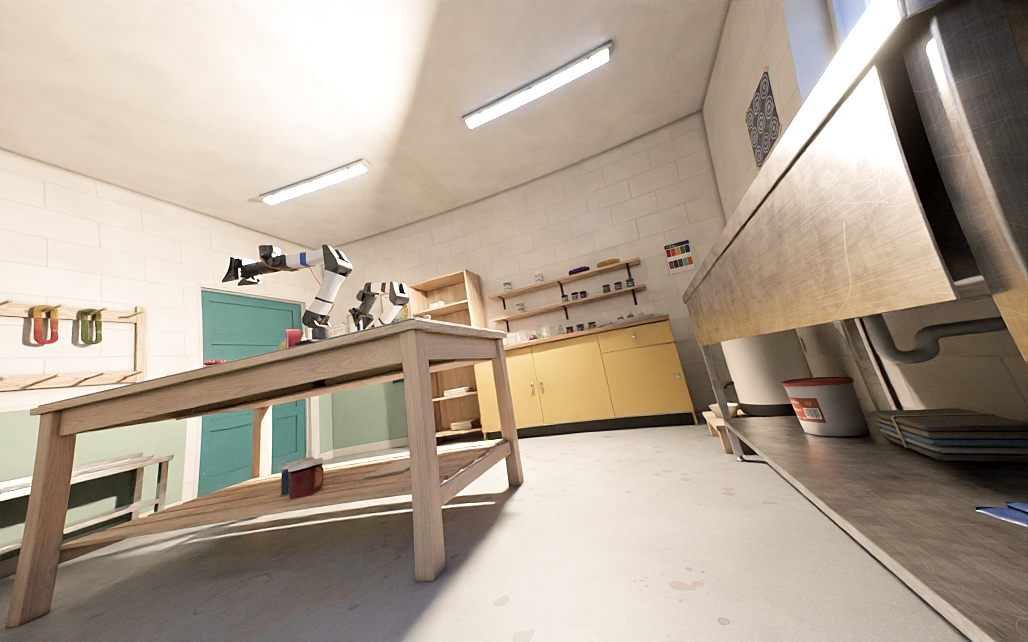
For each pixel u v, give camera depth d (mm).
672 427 2835
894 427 1271
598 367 3076
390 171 3595
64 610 1815
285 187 3660
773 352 2045
